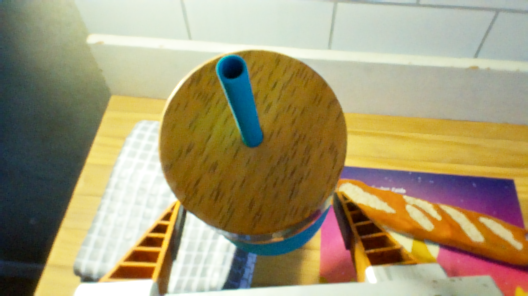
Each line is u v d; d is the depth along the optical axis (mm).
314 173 179
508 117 529
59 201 892
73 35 507
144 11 461
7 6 481
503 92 495
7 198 903
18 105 631
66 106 622
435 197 484
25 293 1324
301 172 179
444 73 478
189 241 392
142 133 448
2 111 647
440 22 439
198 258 378
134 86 544
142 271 160
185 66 506
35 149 729
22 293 1324
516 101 505
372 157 513
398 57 476
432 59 474
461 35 450
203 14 457
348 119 543
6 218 994
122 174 422
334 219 469
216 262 367
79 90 590
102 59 509
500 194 486
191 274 370
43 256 1199
